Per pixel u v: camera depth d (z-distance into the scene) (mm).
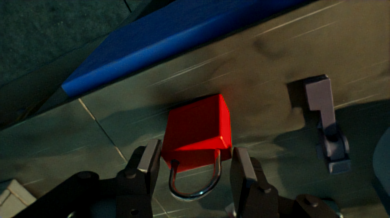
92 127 220
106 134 223
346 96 184
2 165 256
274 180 233
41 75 1004
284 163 222
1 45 1155
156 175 152
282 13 161
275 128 204
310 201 108
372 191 230
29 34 1116
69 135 227
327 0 153
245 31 167
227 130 172
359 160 213
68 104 210
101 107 208
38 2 1040
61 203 97
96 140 227
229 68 181
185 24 234
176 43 228
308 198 110
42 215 91
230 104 196
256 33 167
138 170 123
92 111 211
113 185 119
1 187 258
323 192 236
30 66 1198
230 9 211
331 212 105
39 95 1055
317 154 211
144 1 746
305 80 179
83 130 222
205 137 157
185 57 180
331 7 155
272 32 166
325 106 182
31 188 271
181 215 271
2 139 237
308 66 175
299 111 194
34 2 1042
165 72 187
